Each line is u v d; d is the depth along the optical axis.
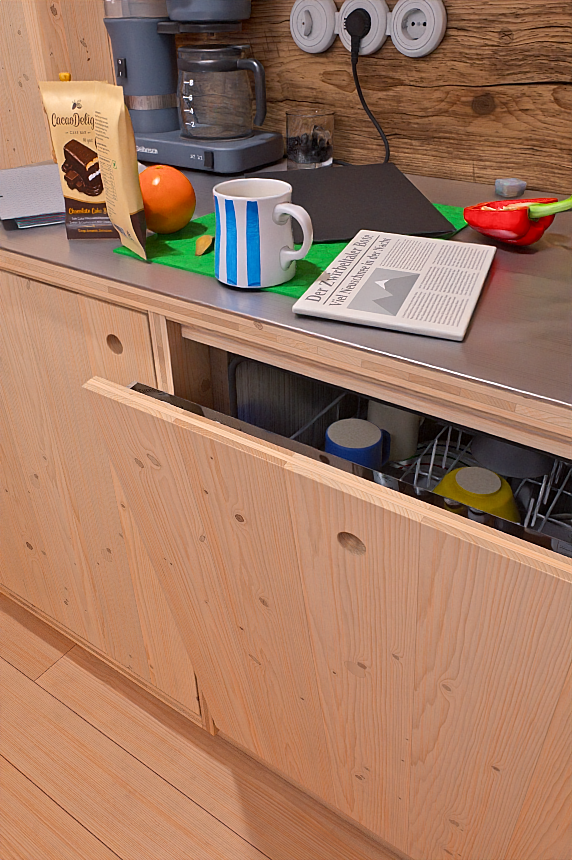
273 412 0.915
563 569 0.430
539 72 0.940
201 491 0.634
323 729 0.841
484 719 0.593
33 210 0.888
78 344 0.833
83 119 0.748
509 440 0.617
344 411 1.112
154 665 1.149
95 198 0.797
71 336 0.834
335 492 0.510
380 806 0.897
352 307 0.619
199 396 0.813
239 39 1.179
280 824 1.118
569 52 0.909
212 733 1.143
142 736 1.253
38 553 1.212
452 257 0.721
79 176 0.783
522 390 0.510
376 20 1.010
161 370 0.763
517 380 0.523
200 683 1.023
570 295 0.666
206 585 0.769
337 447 0.879
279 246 0.668
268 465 0.540
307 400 0.989
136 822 1.123
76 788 1.172
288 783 1.176
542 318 0.620
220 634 0.842
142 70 1.146
